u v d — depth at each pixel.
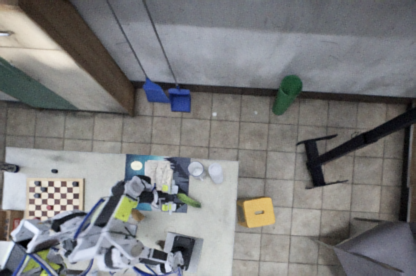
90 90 1.078
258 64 1.094
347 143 0.912
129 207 0.339
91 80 0.985
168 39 0.963
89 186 0.648
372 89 1.250
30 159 0.648
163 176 0.623
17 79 1.016
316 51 0.981
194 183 0.648
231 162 0.648
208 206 0.648
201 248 0.645
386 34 0.866
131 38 0.971
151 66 1.163
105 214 0.301
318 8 0.773
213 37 0.936
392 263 0.894
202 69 1.162
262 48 0.983
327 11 0.783
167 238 0.640
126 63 1.151
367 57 0.999
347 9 0.770
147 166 0.623
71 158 0.648
